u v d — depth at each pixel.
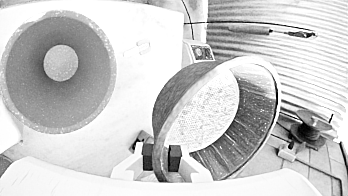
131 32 0.196
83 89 0.123
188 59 1.062
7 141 0.090
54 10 0.056
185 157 0.098
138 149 0.102
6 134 0.089
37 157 0.144
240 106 0.156
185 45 1.051
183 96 0.069
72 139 0.181
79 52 0.138
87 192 0.051
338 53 0.555
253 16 1.081
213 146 0.164
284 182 0.061
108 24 0.169
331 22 0.529
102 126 0.212
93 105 0.102
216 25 1.403
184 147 0.110
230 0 1.188
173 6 1.203
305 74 0.850
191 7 1.349
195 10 1.400
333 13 0.485
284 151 0.653
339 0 0.382
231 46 1.342
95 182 0.058
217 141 0.167
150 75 0.245
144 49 0.218
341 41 0.509
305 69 0.834
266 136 0.126
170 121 0.071
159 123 0.089
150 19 0.208
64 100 0.113
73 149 0.186
